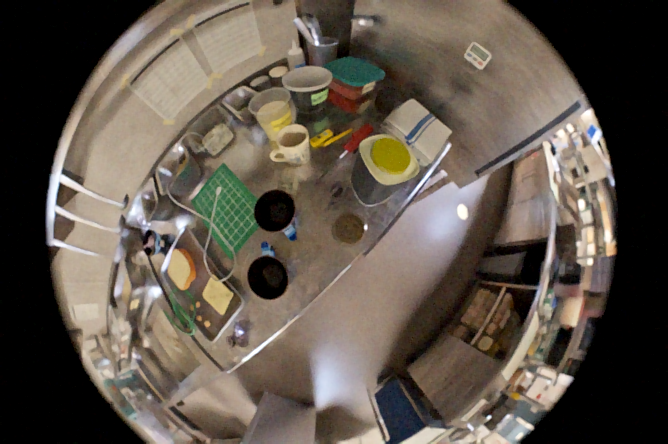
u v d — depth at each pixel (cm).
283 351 116.3
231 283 39.2
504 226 116.1
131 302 27.3
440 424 36.5
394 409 68.5
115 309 28.1
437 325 122.6
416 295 127.5
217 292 37.5
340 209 43.2
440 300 126.8
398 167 28.1
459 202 142.9
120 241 20.0
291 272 40.4
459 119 41.1
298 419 77.8
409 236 135.5
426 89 41.6
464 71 24.1
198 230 41.1
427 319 123.8
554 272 41.8
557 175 47.7
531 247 71.3
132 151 23.3
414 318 124.0
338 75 39.7
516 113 19.4
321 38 32.6
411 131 40.5
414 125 41.2
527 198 92.2
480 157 44.8
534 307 38.8
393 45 32.7
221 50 24.3
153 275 37.4
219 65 29.3
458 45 17.3
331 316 123.4
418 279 129.8
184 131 37.1
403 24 21.8
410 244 134.5
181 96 27.7
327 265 40.9
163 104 23.8
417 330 122.0
